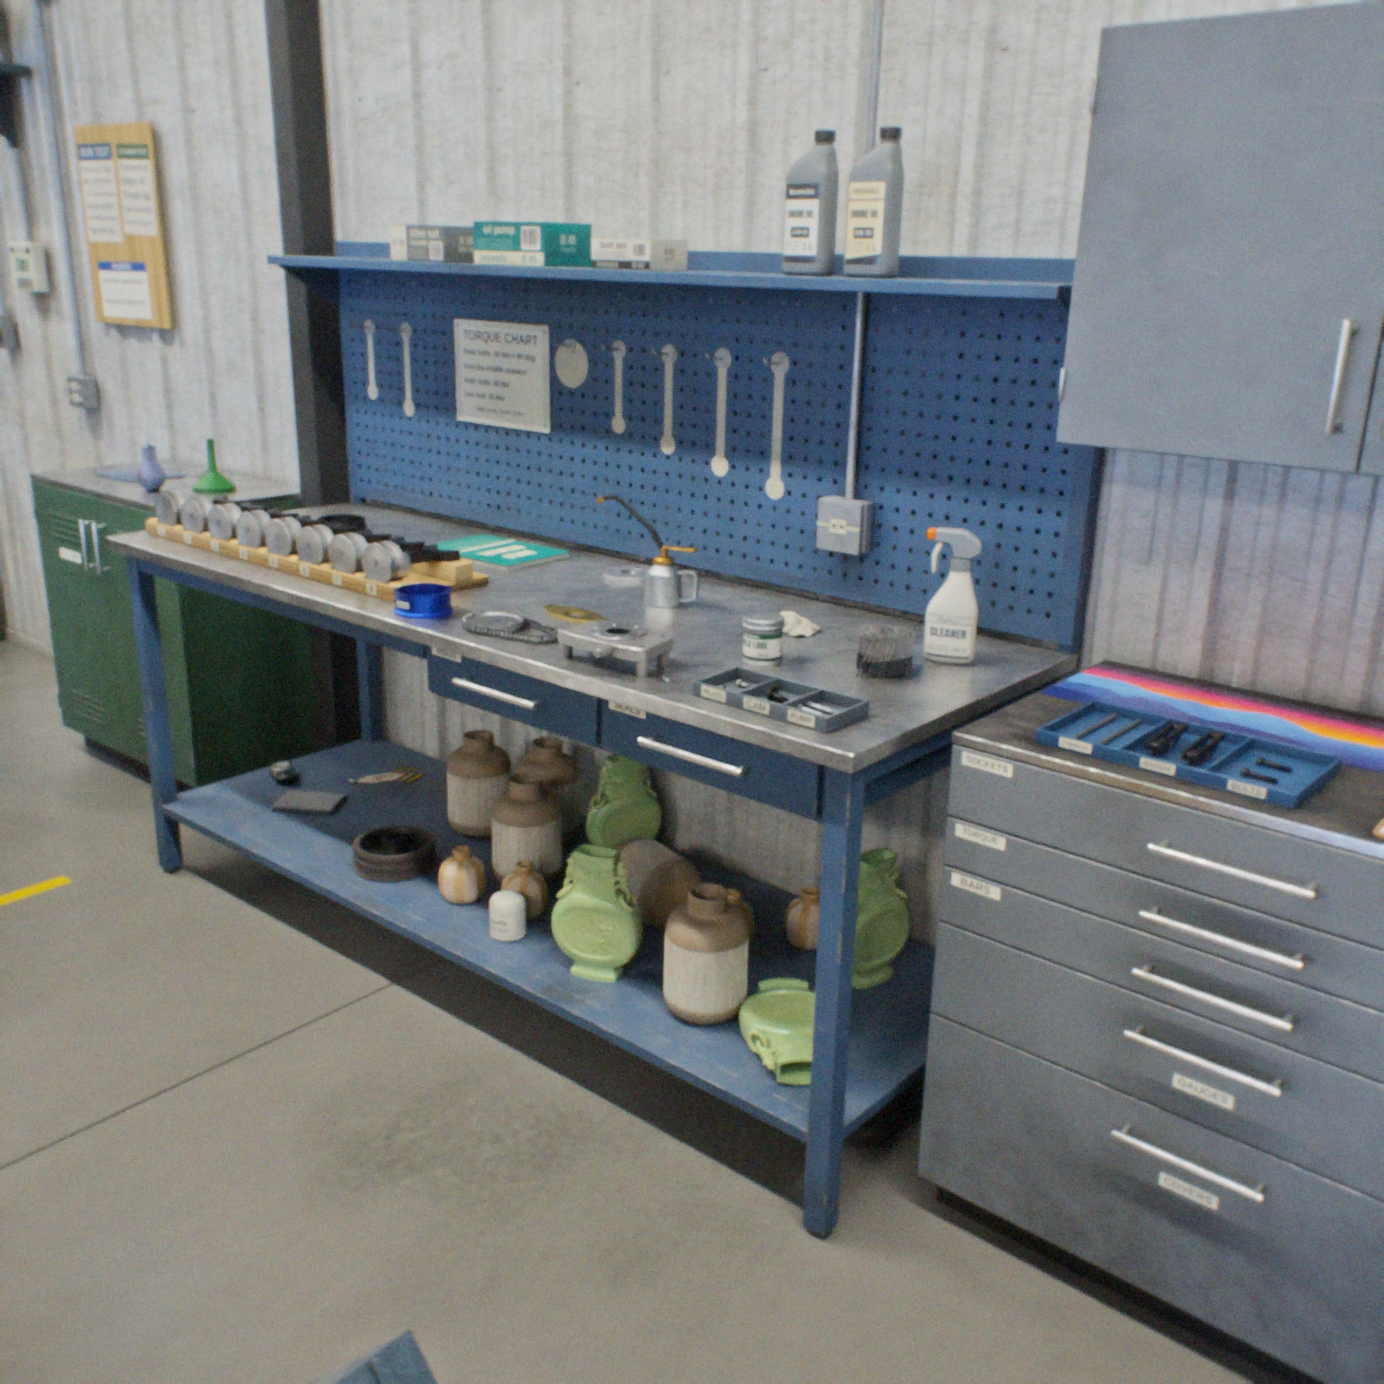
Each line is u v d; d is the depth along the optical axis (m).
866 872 2.676
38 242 4.806
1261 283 1.933
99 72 4.302
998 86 2.448
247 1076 2.763
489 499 3.499
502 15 3.175
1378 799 1.897
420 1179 2.470
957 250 2.545
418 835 3.282
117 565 3.983
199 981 3.110
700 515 3.051
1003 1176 2.260
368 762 3.880
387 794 3.658
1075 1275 2.278
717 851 3.293
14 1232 2.329
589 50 3.023
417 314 3.520
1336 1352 1.950
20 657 5.448
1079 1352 2.121
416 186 3.466
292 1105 2.673
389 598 2.819
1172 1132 2.039
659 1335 2.131
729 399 2.926
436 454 3.595
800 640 2.606
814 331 2.749
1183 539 2.410
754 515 2.951
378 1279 2.234
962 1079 2.270
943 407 2.599
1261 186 1.906
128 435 4.677
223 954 3.228
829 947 2.176
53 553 4.229
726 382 2.921
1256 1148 1.962
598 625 2.481
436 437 3.580
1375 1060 1.820
